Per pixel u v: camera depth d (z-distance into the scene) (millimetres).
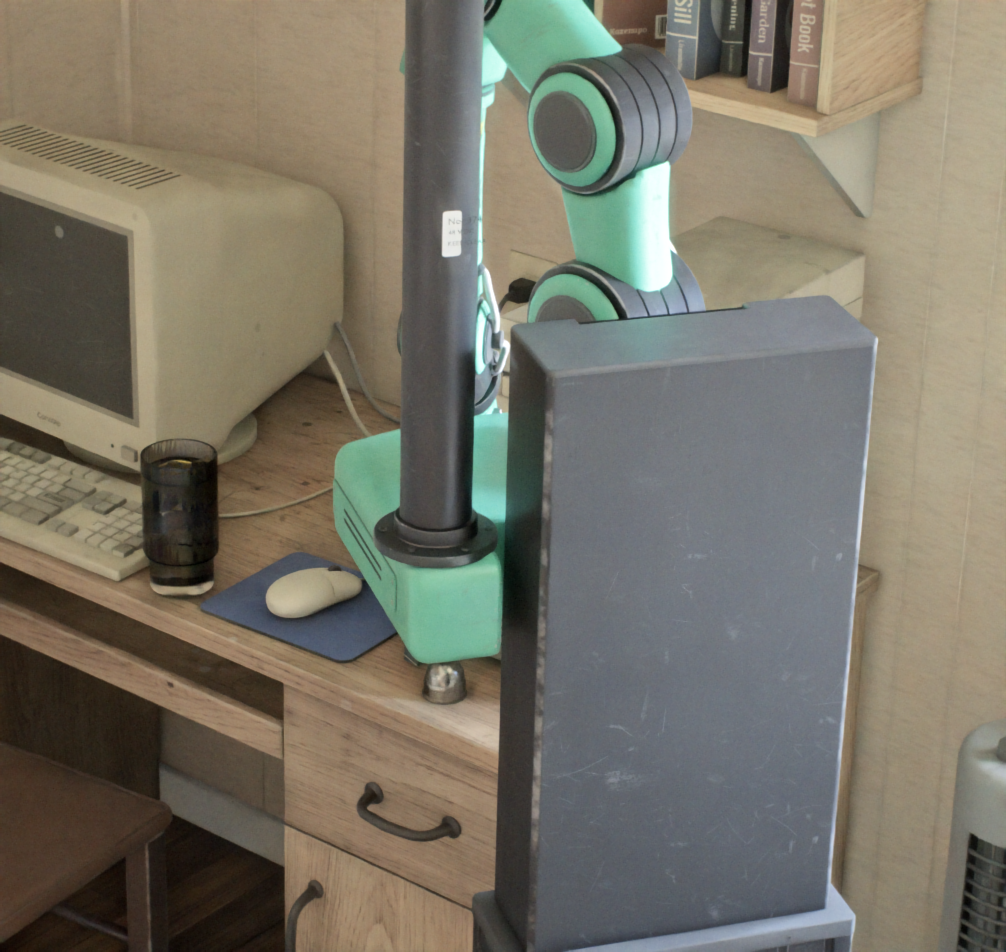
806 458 2012
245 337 3199
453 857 2810
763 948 2163
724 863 2139
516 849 2119
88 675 3806
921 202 2918
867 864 3248
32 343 3193
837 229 2994
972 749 2737
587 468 1960
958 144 2869
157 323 3049
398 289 3423
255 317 3208
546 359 1938
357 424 3352
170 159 3271
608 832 2094
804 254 2908
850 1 2711
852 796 3230
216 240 3080
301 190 3285
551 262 3252
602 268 2095
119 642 3115
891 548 3083
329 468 3290
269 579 3020
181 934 3741
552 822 2075
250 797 3907
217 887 3845
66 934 3734
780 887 2165
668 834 2112
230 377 3179
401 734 2800
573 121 2045
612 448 1960
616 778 2076
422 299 1937
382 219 3402
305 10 3372
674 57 2840
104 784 3198
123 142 3636
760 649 2068
